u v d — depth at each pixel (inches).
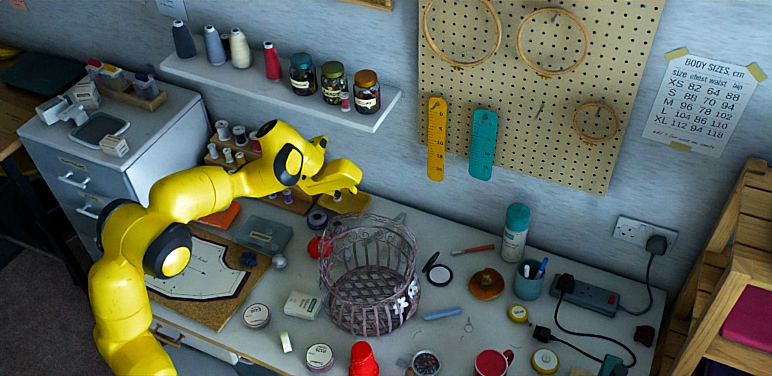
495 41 59.57
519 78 61.17
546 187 70.46
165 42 82.20
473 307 71.57
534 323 69.98
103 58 90.50
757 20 49.60
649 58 55.31
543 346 68.11
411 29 63.99
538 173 68.27
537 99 61.91
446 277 74.14
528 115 63.66
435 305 71.91
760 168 55.55
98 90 84.49
